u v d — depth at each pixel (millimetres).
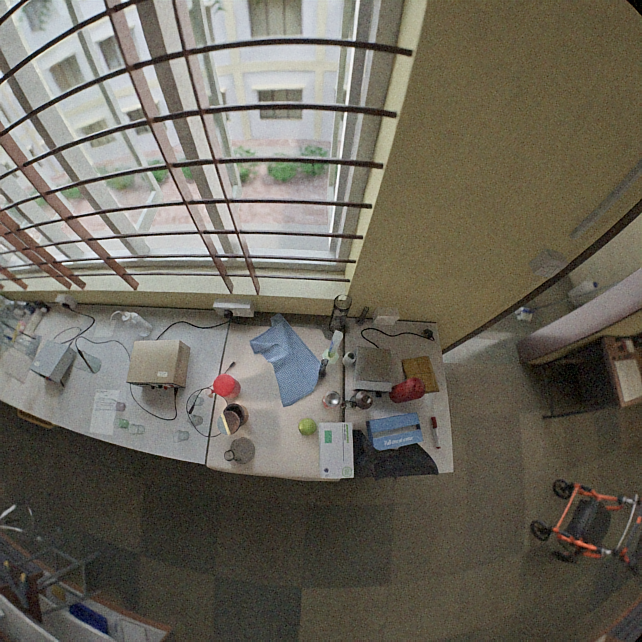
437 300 922
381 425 849
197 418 901
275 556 1209
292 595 1088
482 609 933
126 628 768
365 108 348
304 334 1067
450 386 1703
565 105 223
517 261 645
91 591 907
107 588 953
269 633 944
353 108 350
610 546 899
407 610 1010
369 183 589
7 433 1350
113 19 158
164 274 880
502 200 461
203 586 1080
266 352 1022
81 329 1054
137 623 812
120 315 1094
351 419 915
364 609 1034
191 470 1428
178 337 1050
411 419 857
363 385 902
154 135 375
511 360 1791
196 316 1098
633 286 770
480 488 1368
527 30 145
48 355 881
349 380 982
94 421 861
